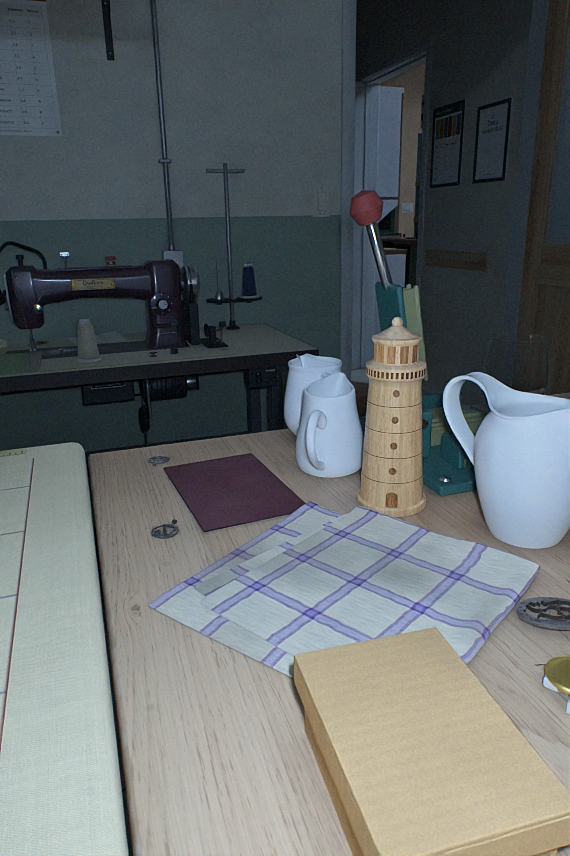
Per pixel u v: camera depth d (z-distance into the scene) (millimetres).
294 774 313
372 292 4805
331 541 531
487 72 3063
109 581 487
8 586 446
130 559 518
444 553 507
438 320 3740
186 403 2447
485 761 260
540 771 255
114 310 2254
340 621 425
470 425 734
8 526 536
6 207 2047
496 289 3198
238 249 2337
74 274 1822
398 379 546
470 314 3432
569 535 542
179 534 558
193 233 2266
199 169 2209
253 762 321
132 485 666
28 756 302
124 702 363
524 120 2714
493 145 3076
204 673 385
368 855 235
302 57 2212
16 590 441
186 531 563
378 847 225
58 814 272
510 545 528
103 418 2356
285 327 2489
